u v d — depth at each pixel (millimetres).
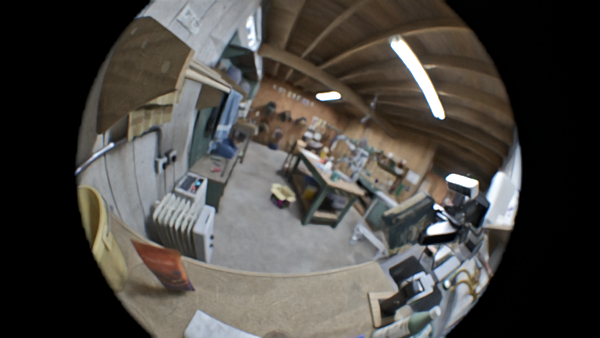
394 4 261
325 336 146
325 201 2454
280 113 4551
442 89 704
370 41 845
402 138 2919
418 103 1333
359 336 129
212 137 651
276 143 5132
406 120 2218
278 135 4997
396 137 3097
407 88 1180
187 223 574
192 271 192
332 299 269
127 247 92
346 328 170
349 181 2062
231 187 1971
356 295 293
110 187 146
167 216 490
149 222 467
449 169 2386
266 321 163
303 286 294
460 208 121
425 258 573
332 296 280
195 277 184
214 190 1265
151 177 491
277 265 1151
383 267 458
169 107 397
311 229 1924
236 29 665
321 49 1596
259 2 551
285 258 1274
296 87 4396
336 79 2171
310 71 2020
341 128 5486
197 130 1029
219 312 138
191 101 729
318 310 226
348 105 3742
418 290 171
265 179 2725
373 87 1802
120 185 215
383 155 3268
